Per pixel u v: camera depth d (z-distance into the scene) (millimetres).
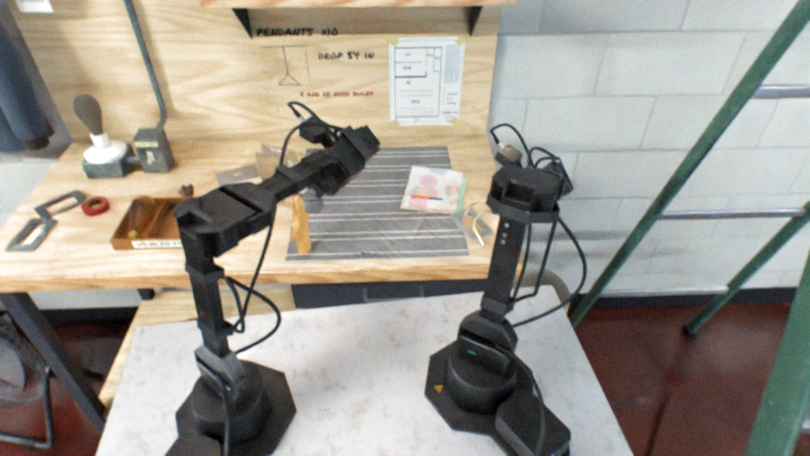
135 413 966
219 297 777
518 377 1017
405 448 917
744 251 2112
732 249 2101
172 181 1481
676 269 2163
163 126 1543
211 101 1569
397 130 1660
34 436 1839
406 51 1495
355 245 1280
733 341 2163
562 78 1592
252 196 765
